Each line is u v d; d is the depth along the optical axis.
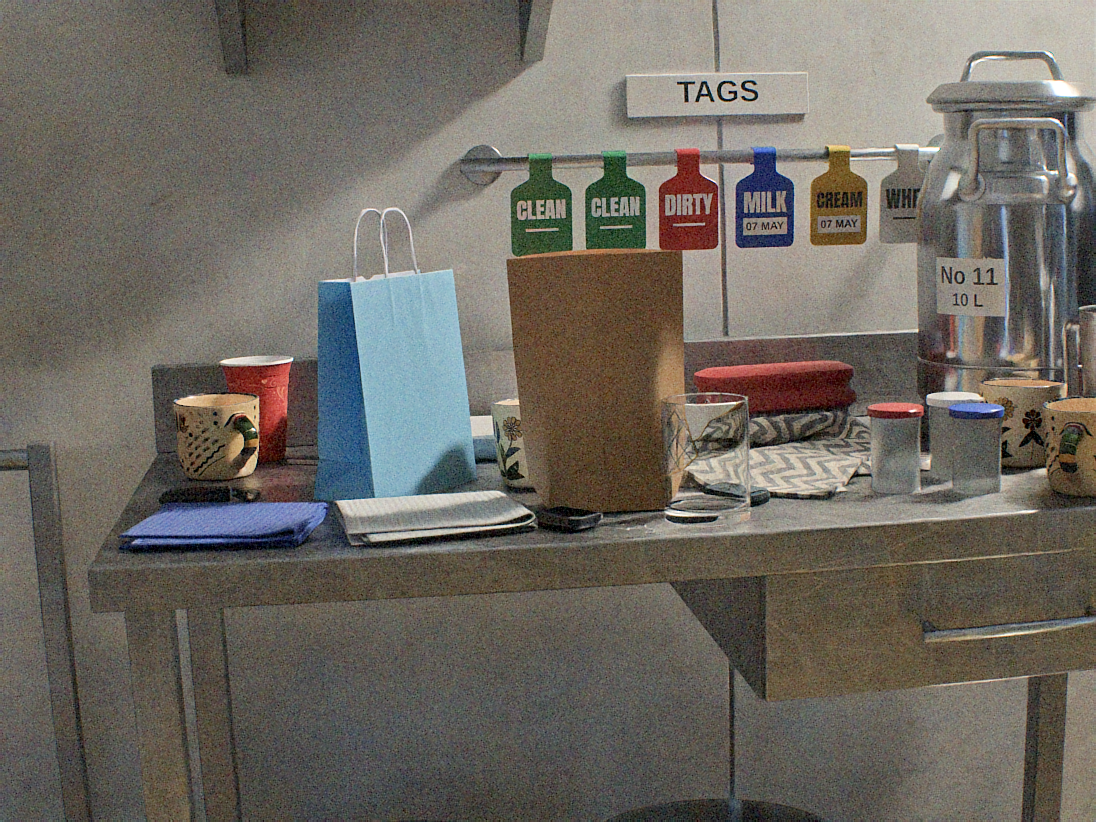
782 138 2.089
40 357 2.034
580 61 2.052
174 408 1.809
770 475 1.661
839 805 2.212
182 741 1.477
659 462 1.575
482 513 1.542
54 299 2.027
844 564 1.487
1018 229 1.778
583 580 1.466
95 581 1.425
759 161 2.029
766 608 1.518
